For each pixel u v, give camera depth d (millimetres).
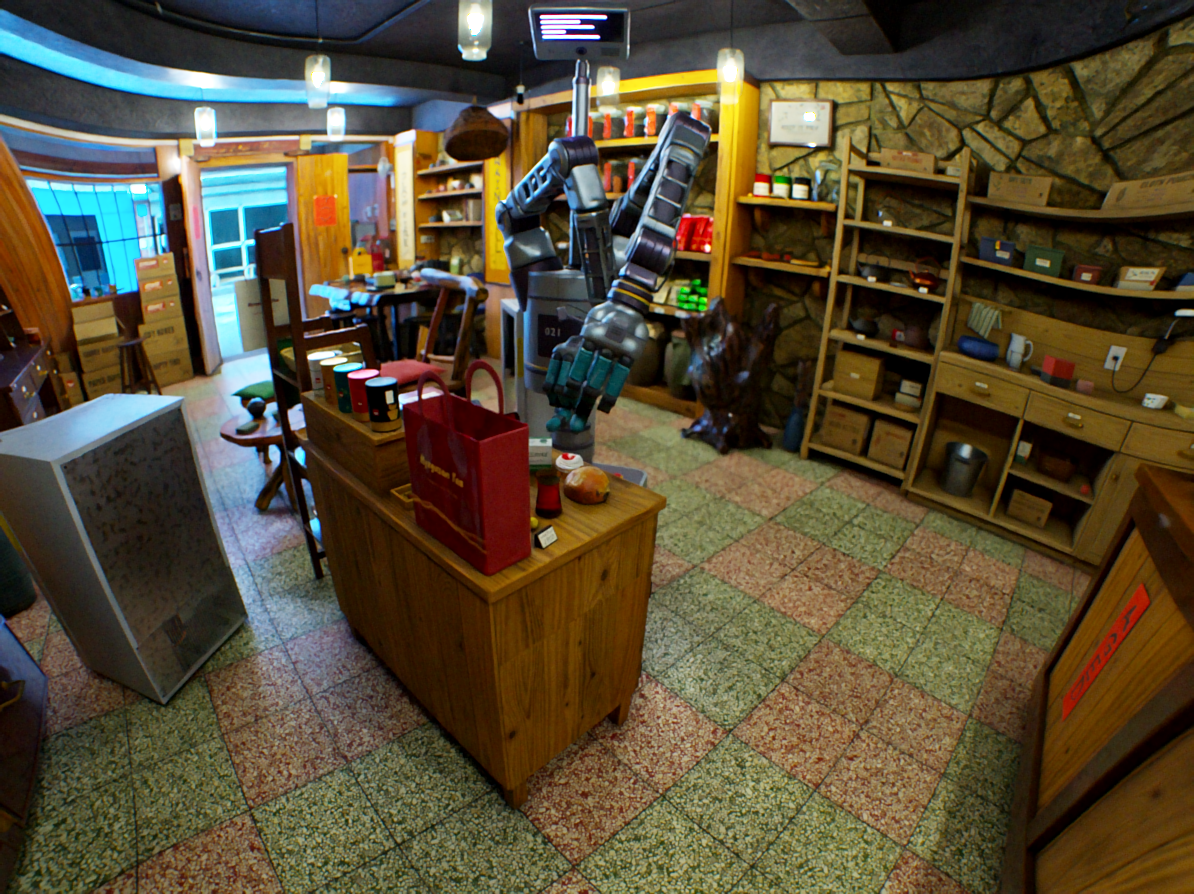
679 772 1343
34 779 1018
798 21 2528
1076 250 2053
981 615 1887
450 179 5293
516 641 996
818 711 1519
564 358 1364
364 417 1182
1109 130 1855
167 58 2520
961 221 2161
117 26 2358
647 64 3345
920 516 2640
